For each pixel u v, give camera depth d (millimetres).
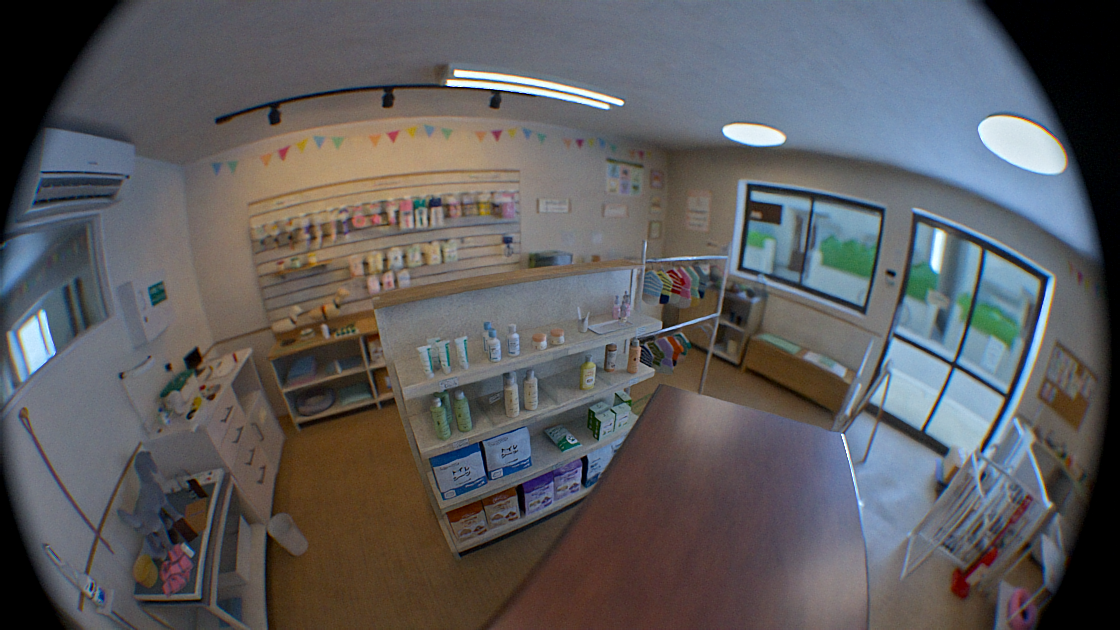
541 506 1564
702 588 457
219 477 934
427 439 1096
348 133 1820
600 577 505
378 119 1881
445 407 1144
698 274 1848
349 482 1775
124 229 562
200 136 842
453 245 2573
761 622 361
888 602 699
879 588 808
